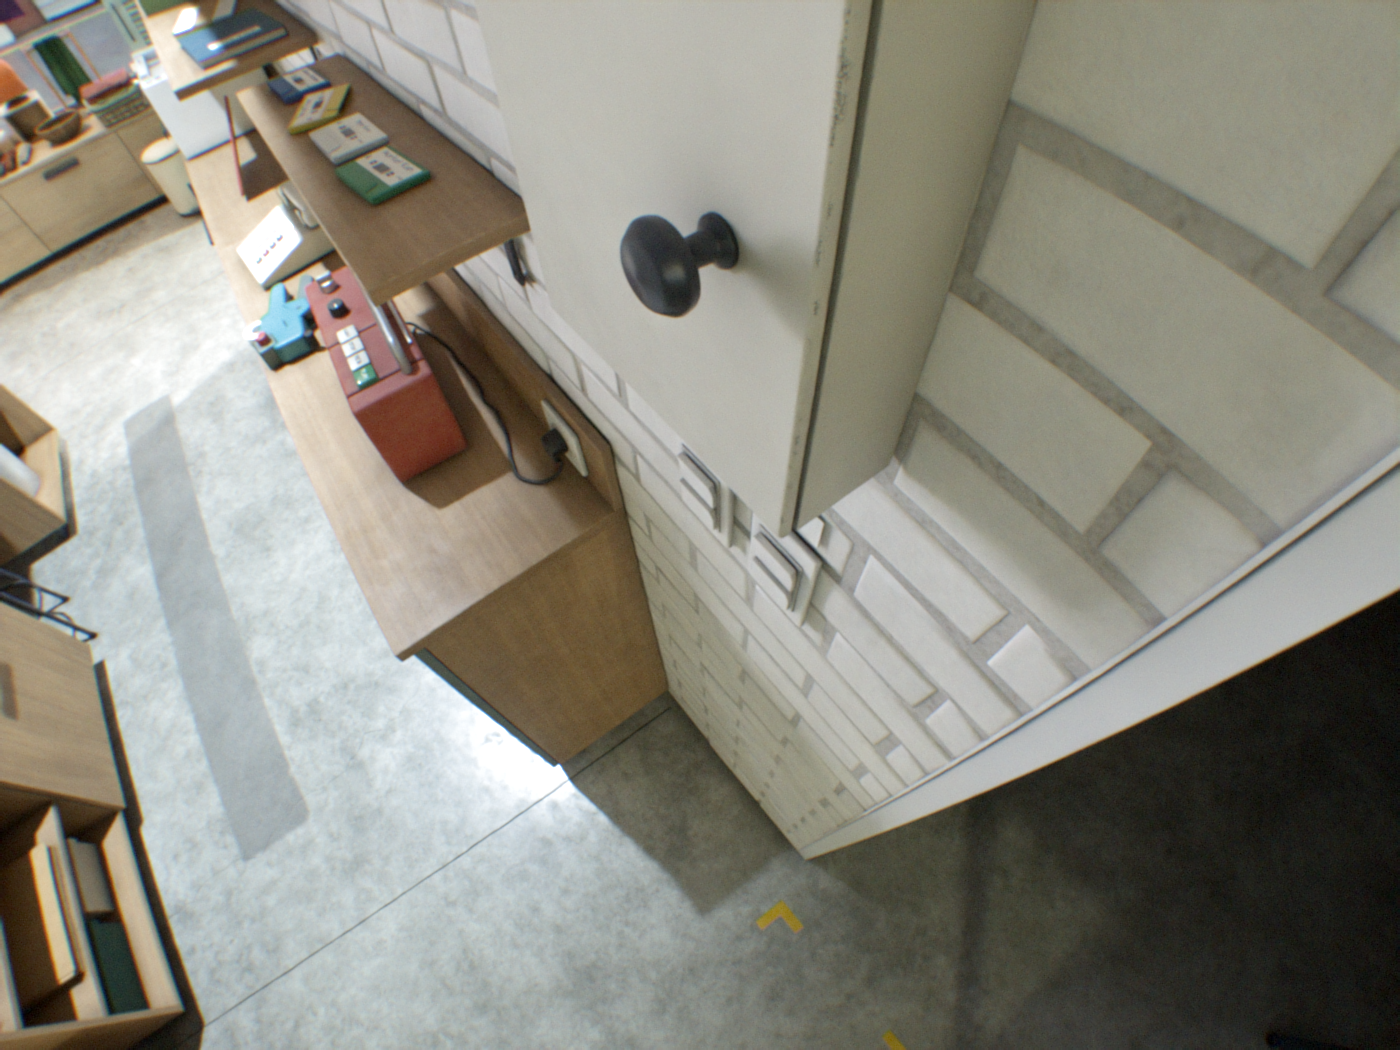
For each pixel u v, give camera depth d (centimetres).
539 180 28.9
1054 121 15.8
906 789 58.8
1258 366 15.1
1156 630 23.3
